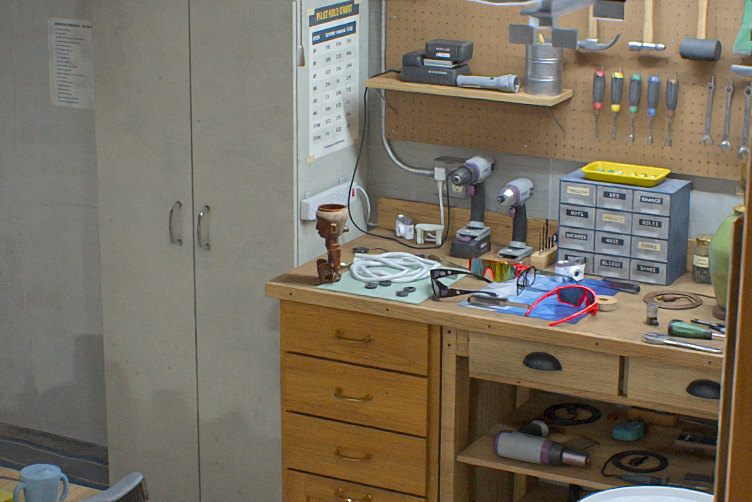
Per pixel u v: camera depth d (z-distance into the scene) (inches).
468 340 178.34
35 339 236.26
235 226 196.35
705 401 167.93
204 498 207.72
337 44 195.65
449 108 198.61
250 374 200.34
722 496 37.29
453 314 176.11
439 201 203.19
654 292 182.61
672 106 185.18
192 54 193.41
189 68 194.08
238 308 198.87
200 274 200.08
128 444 210.93
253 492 204.25
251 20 189.00
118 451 211.90
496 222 199.48
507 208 199.53
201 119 194.94
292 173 191.35
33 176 229.65
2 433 239.96
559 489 202.85
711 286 185.54
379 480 186.95
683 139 187.14
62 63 222.85
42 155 228.14
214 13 190.87
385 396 184.05
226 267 198.24
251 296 197.67
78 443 236.97
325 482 190.15
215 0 190.42
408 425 183.65
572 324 173.05
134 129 199.33
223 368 201.84
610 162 190.59
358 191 204.80
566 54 190.75
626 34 187.14
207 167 196.12
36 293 234.22
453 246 194.60
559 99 188.21
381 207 205.69
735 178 185.60
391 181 205.37
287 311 186.96
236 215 195.94
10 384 240.26
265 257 195.56
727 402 36.72
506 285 185.02
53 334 234.62
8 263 234.88
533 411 194.85
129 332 206.71
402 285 184.28
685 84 185.56
